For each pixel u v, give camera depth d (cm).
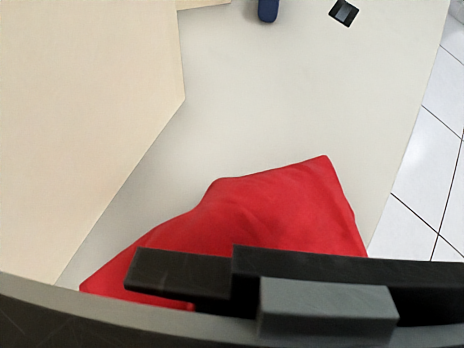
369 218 27.9
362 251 25.8
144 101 26.7
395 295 5.2
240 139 31.1
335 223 26.1
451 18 161.3
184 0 37.7
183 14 38.2
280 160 30.2
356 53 36.1
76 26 17.1
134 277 5.7
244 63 35.0
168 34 25.6
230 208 23.8
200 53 35.6
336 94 33.5
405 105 33.2
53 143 19.4
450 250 106.1
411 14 39.8
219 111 32.4
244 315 5.5
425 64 36.0
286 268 5.4
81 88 19.6
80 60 18.5
